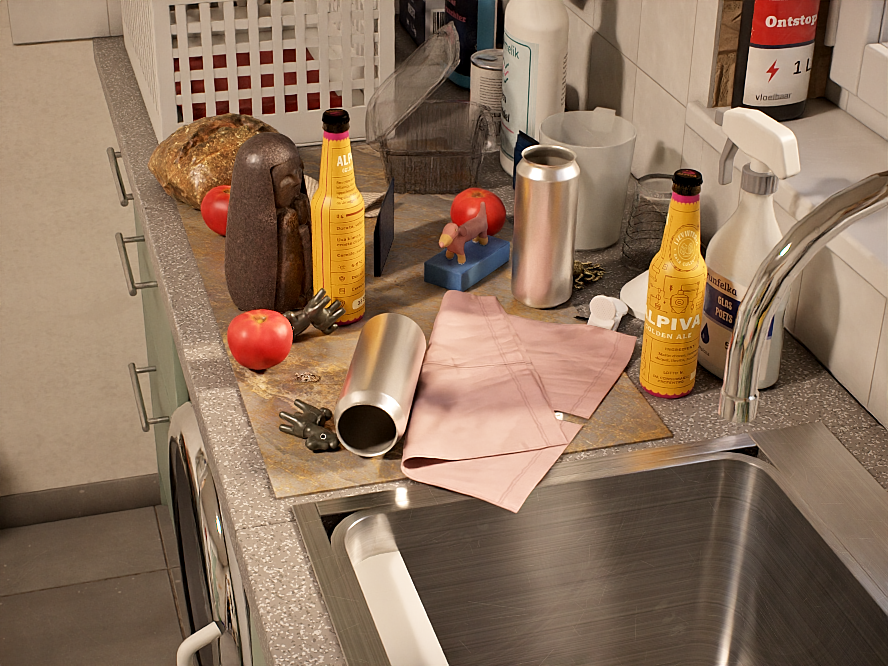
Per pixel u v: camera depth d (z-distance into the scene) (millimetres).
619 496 1378
